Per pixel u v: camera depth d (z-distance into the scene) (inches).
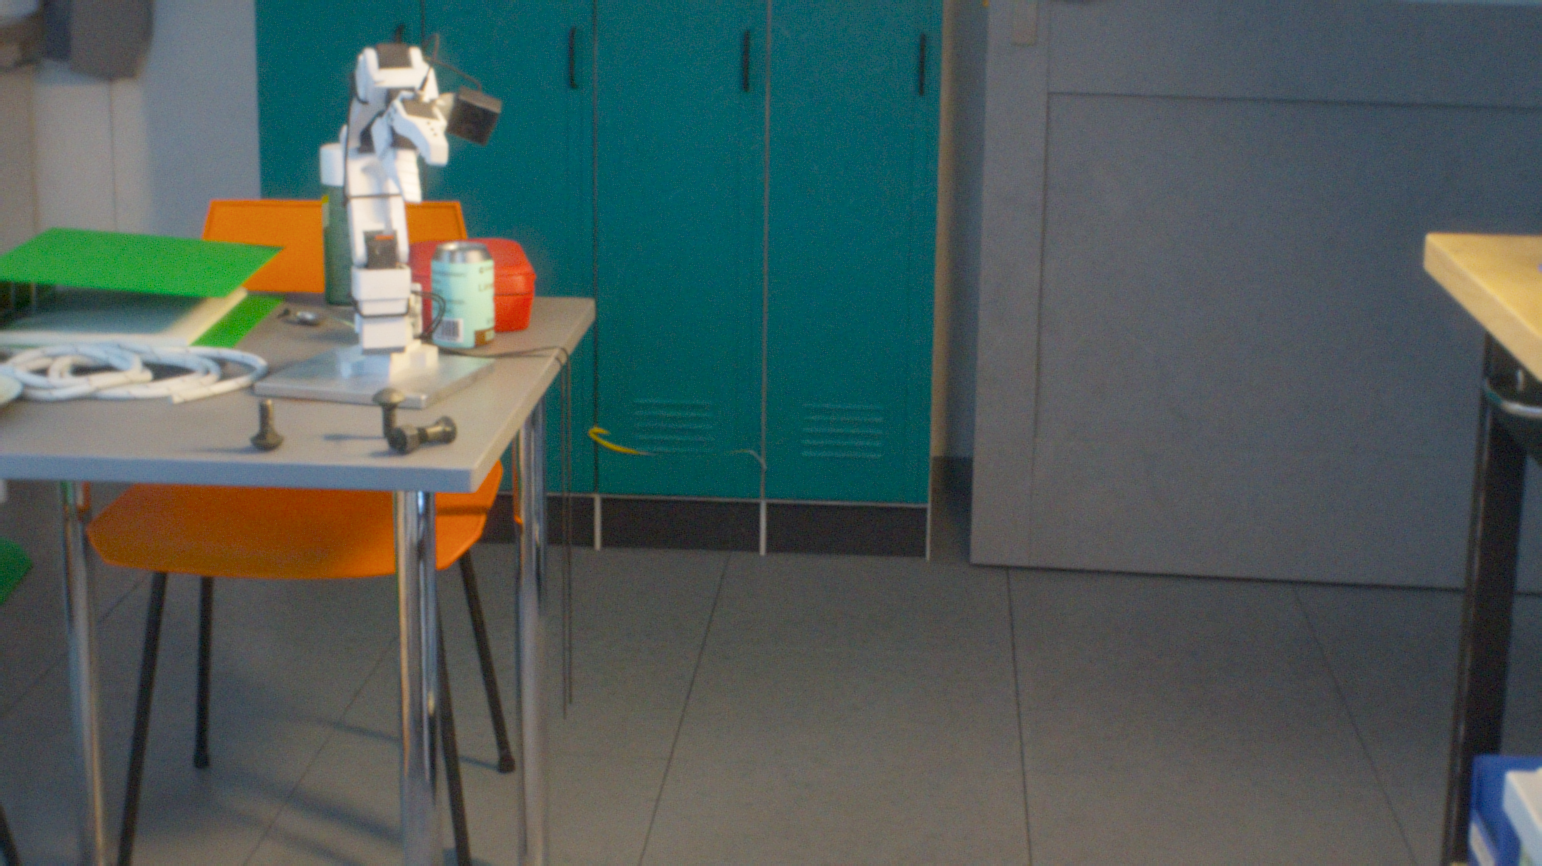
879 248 172.80
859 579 174.04
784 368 175.26
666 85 171.11
